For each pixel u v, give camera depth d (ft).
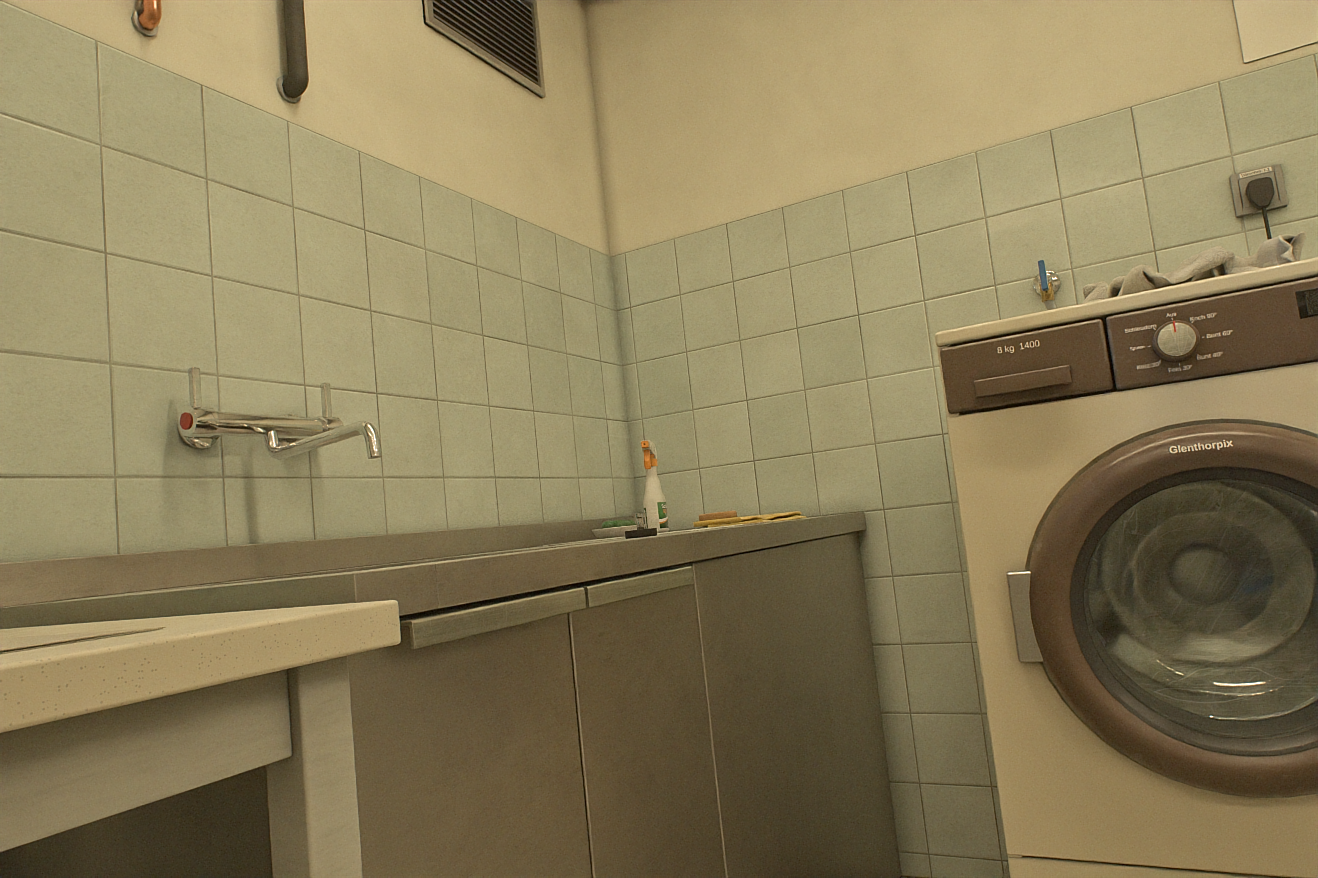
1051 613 3.656
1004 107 6.058
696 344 7.147
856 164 6.561
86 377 3.602
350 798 1.862
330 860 1.798
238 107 4.439
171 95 4.120
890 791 6.226
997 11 6.104
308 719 1.799
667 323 7.287
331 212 4.882
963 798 6.011
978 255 6.089
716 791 3.945
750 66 7.019
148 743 1.545
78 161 3.697
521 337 6.279
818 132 6.717
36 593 3.278
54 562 3.347
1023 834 3.822
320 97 4.955
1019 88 6.014
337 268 4.863
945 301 6.188
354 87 5.199
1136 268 3.976
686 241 7.227
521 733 2.819
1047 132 5.899
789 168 6.824
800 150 6.784
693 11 7.294
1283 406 3.420
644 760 3.440
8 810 1.348
